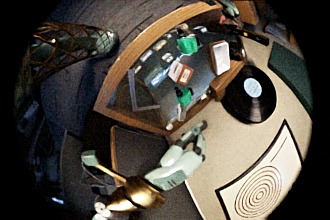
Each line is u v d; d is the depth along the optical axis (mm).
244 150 203
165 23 133
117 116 290
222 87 293
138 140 382
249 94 204
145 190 60
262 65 175
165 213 121
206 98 389
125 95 497
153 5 408
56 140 970
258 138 165
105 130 1152
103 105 239
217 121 359
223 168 237
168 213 124
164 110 602
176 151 99
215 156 294
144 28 676
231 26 124
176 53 693
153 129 411
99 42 486
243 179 123
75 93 821
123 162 240
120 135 322
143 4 363
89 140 795
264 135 141
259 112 153
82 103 996
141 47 169
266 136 128
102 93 212
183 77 206
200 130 115
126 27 587
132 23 570
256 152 146
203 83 466
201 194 220
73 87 743
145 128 387
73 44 153
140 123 354
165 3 399
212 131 358
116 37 560
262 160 92
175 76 212
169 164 90
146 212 103
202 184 255
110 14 327
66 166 488
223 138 306
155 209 129
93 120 1058
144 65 694
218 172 242
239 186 114
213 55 195
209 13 200
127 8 351
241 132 249
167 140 514
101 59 753
